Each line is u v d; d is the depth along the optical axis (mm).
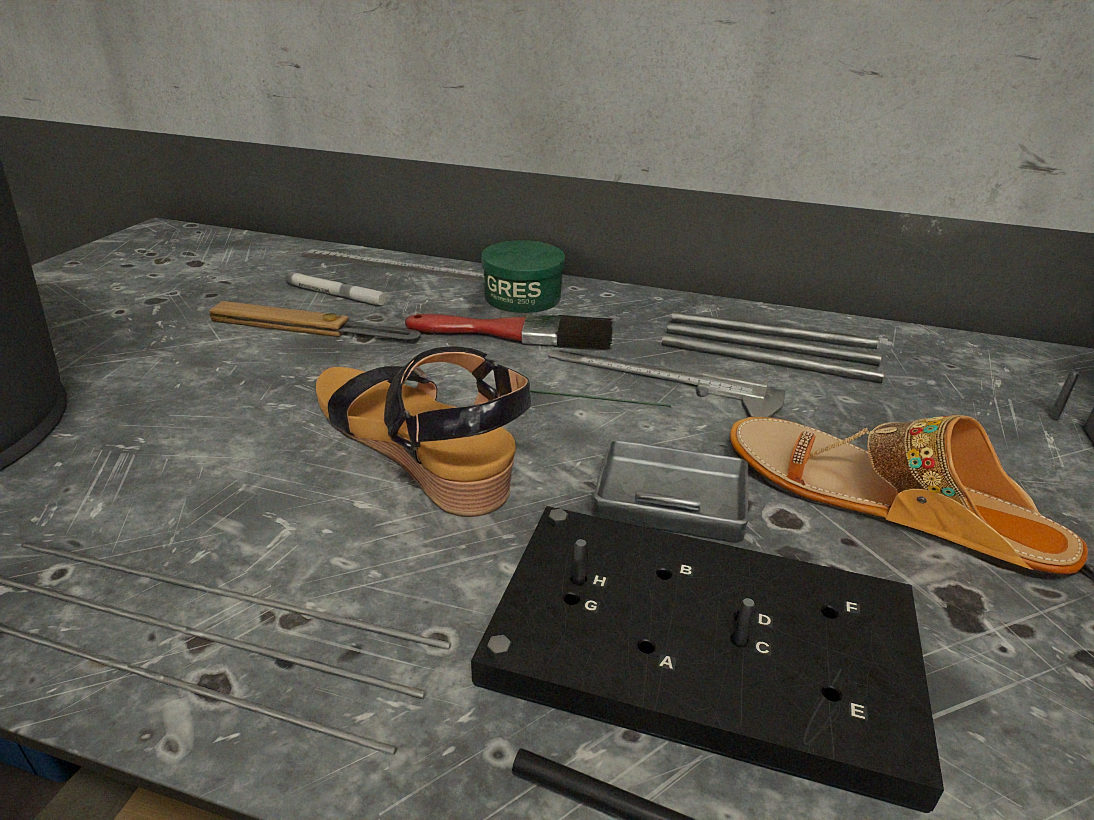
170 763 370
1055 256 788
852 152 795
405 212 988
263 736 384
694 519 518
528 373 723
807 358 742
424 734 388
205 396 669
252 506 541
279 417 643
